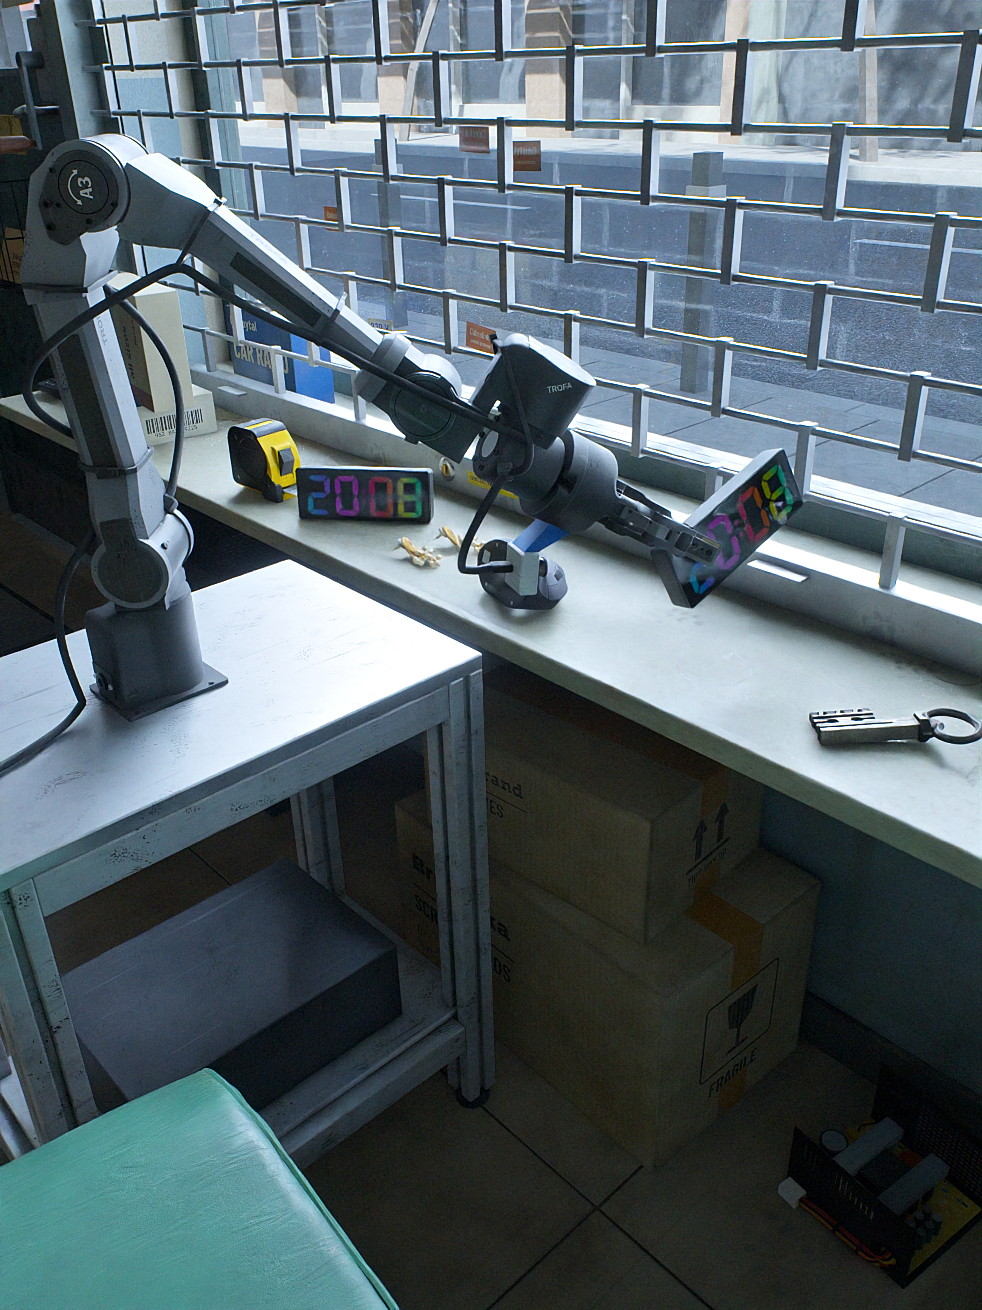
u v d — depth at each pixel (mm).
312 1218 631
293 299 801
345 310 827
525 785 1168
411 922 1438
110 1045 1046
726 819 1180
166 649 930
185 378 1564
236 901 1222
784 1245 1121
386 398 836
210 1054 1033
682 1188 1181
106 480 862
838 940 1268
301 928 1181
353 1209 1168
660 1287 1085
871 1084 1292
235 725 912
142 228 761
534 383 825
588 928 1160
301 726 908
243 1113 694
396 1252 1125
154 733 904
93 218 757
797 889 1205
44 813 810
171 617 921
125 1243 610
